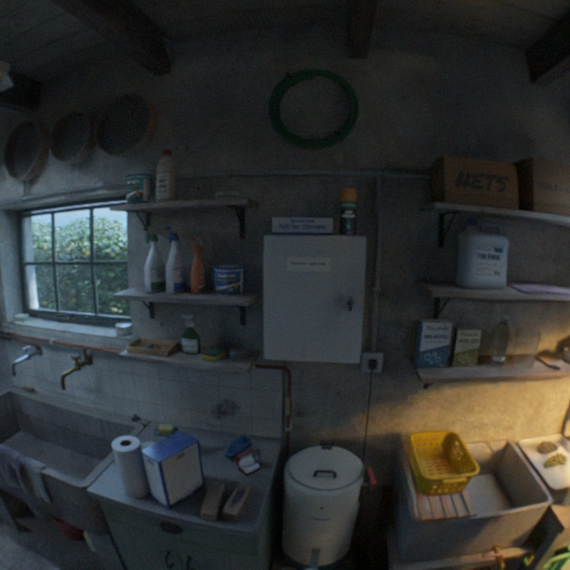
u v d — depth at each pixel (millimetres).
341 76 1194
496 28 950
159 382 1597
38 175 1546
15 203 1603
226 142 1365
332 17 1127
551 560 890
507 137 1156
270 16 1140
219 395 1553
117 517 1107
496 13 846
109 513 1111
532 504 951
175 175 1316
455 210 1069
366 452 1494
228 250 1440
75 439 1668
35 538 1414
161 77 1355
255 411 1537
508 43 1032
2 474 1195
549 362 1138
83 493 1073
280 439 1507
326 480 1163
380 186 1275
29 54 1116
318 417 1501
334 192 1331
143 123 1406
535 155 1142
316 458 1304
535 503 934
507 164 981
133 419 1619
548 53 874
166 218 1462
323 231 1222
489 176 1001
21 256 1830
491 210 1017
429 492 1015
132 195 1305
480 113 1161
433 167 1166
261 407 1528
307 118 1295
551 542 783
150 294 1339
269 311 1262
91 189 1488
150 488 1061
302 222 1226
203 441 1491
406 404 1424
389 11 1026
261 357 1486
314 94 1272
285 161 1341
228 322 1493
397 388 1419
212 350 1381
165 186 1296
